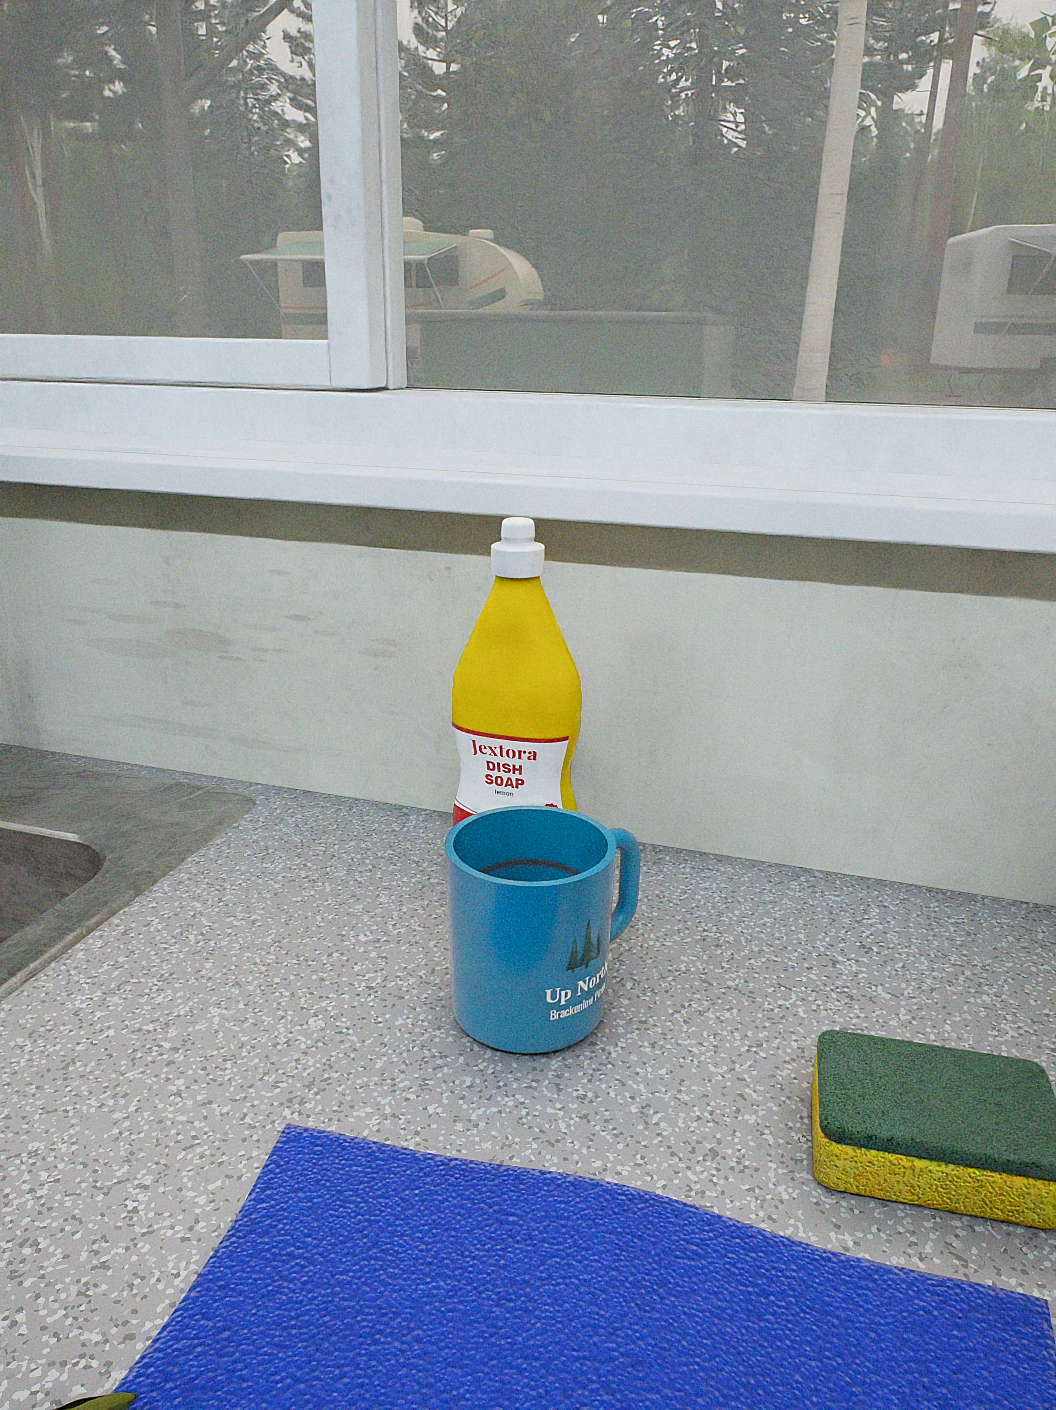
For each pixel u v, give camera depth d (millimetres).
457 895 480
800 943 589
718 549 624
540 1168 429
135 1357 349
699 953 578
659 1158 435
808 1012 529
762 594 625
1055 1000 542
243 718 771
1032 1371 347
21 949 569
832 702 633
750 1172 429
